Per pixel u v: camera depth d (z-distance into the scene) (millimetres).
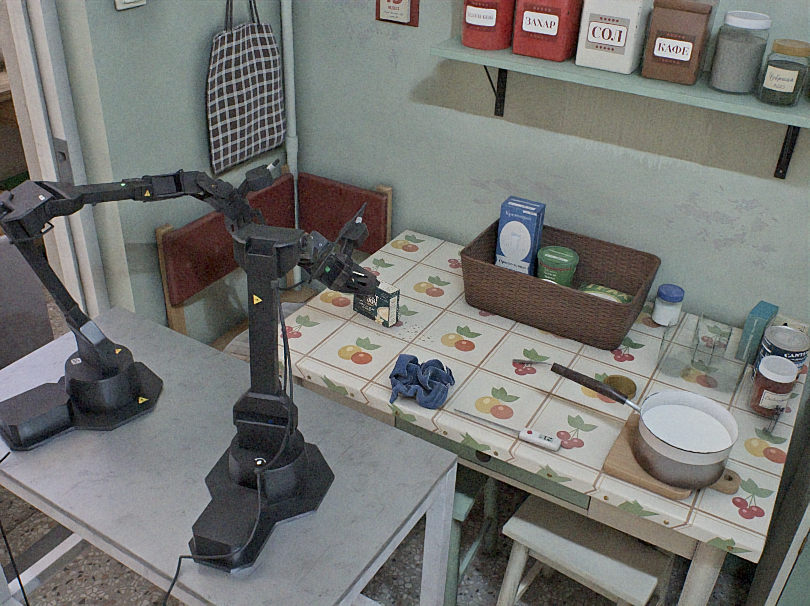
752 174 1661
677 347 1734
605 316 1657
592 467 1403
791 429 1512
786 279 1722
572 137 1827
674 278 1854
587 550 1638
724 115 1637
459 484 1786
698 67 1499
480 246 1873
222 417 1498
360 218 1604
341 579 1194
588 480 1375
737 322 1823
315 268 1453
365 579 1238
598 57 1574
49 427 1426
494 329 1767
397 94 2014
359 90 2067
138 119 1749
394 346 1696
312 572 1203
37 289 2217
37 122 1709
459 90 1921
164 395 1546
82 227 1817
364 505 1323
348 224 1591
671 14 1474
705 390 1606
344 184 2166
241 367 1633
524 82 1827
